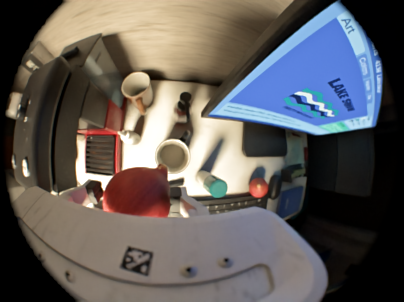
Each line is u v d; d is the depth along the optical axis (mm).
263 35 65
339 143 353
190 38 213
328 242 767
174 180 353
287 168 437
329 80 75
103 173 279
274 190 403
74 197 56
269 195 418
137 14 118
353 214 597
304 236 1316
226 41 219
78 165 271
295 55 66
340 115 151
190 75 376
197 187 368
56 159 78
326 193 1311
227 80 144
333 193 1158
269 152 426
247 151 401
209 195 375
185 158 324
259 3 94
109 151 277
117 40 171
